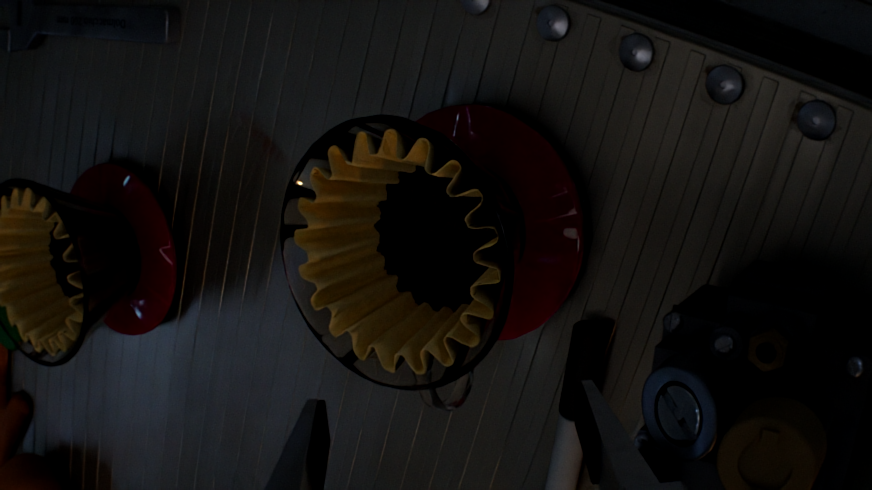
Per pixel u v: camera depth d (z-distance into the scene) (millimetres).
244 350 562
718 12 914
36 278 576
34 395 706
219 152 539
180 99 550
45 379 691
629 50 396
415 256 429
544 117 428
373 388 514
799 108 365
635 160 409
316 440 253
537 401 460
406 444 509
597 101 412
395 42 461
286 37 496
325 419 272
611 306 428
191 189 558
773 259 384
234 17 514
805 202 371
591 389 269
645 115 401
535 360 456
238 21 513
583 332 418
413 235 428
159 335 603
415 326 423
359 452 530
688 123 392
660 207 407
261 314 547
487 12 431
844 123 356
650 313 418
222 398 581
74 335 531
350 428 529
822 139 362
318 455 251
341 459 538
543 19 414
